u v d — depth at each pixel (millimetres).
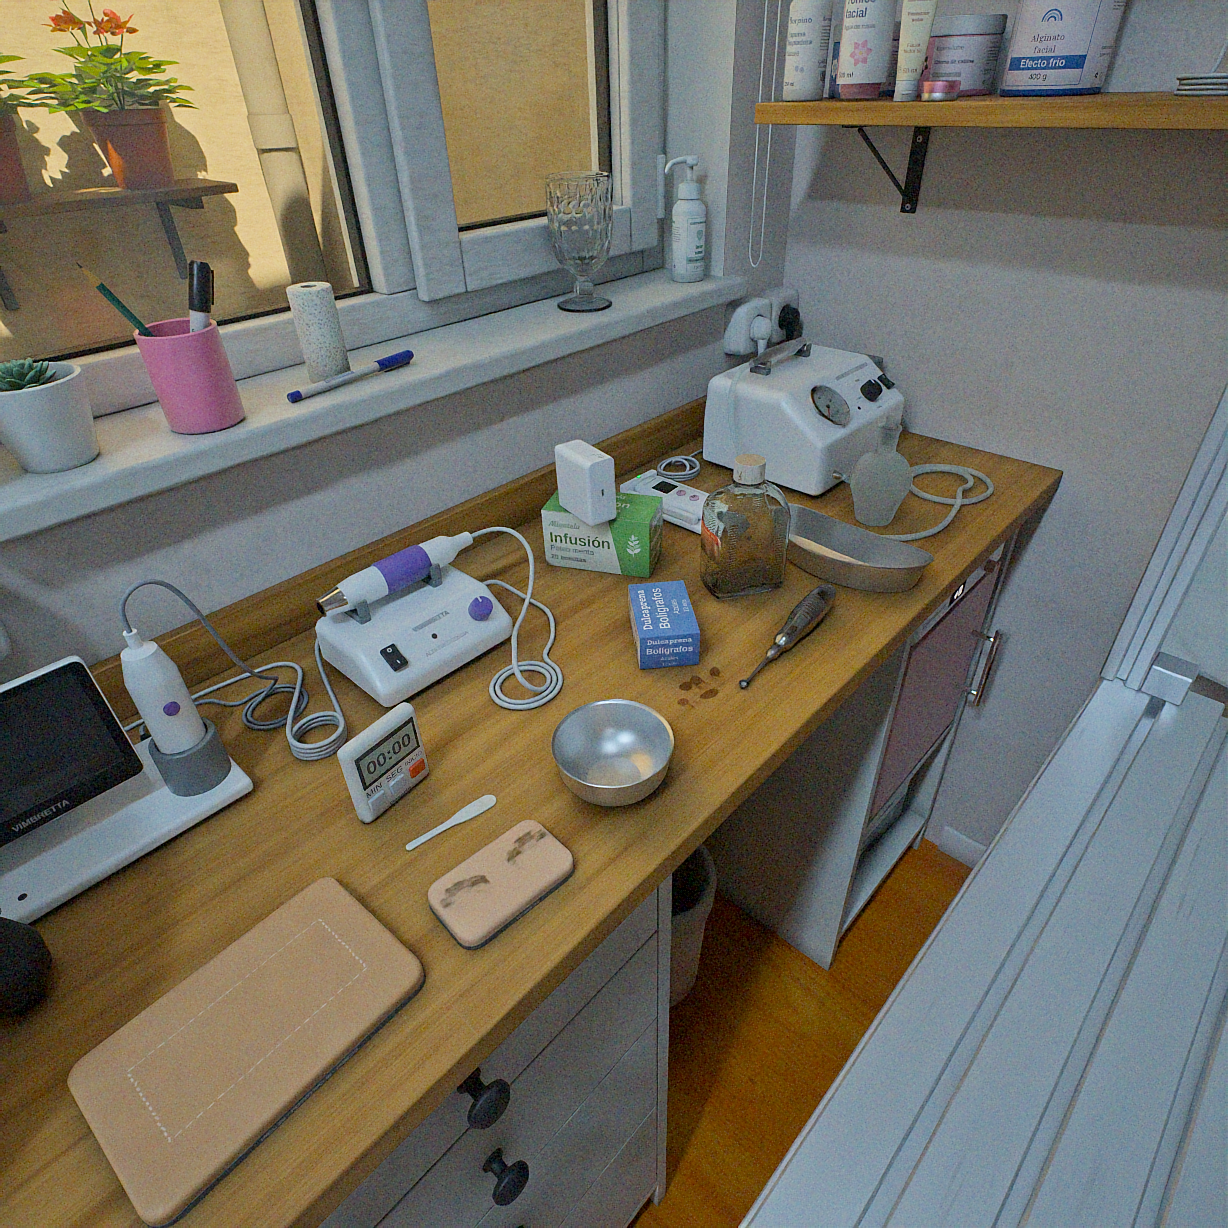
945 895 1501
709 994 1353
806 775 1187
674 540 970
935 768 1459
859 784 1116
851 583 863
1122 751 579
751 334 1204
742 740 678
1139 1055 402
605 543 888
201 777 614
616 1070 764
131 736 704
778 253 1238
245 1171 420
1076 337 1024
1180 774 557
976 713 1390
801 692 728
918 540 953
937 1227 345
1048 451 1110
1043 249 1006
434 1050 469
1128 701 621
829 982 1365
